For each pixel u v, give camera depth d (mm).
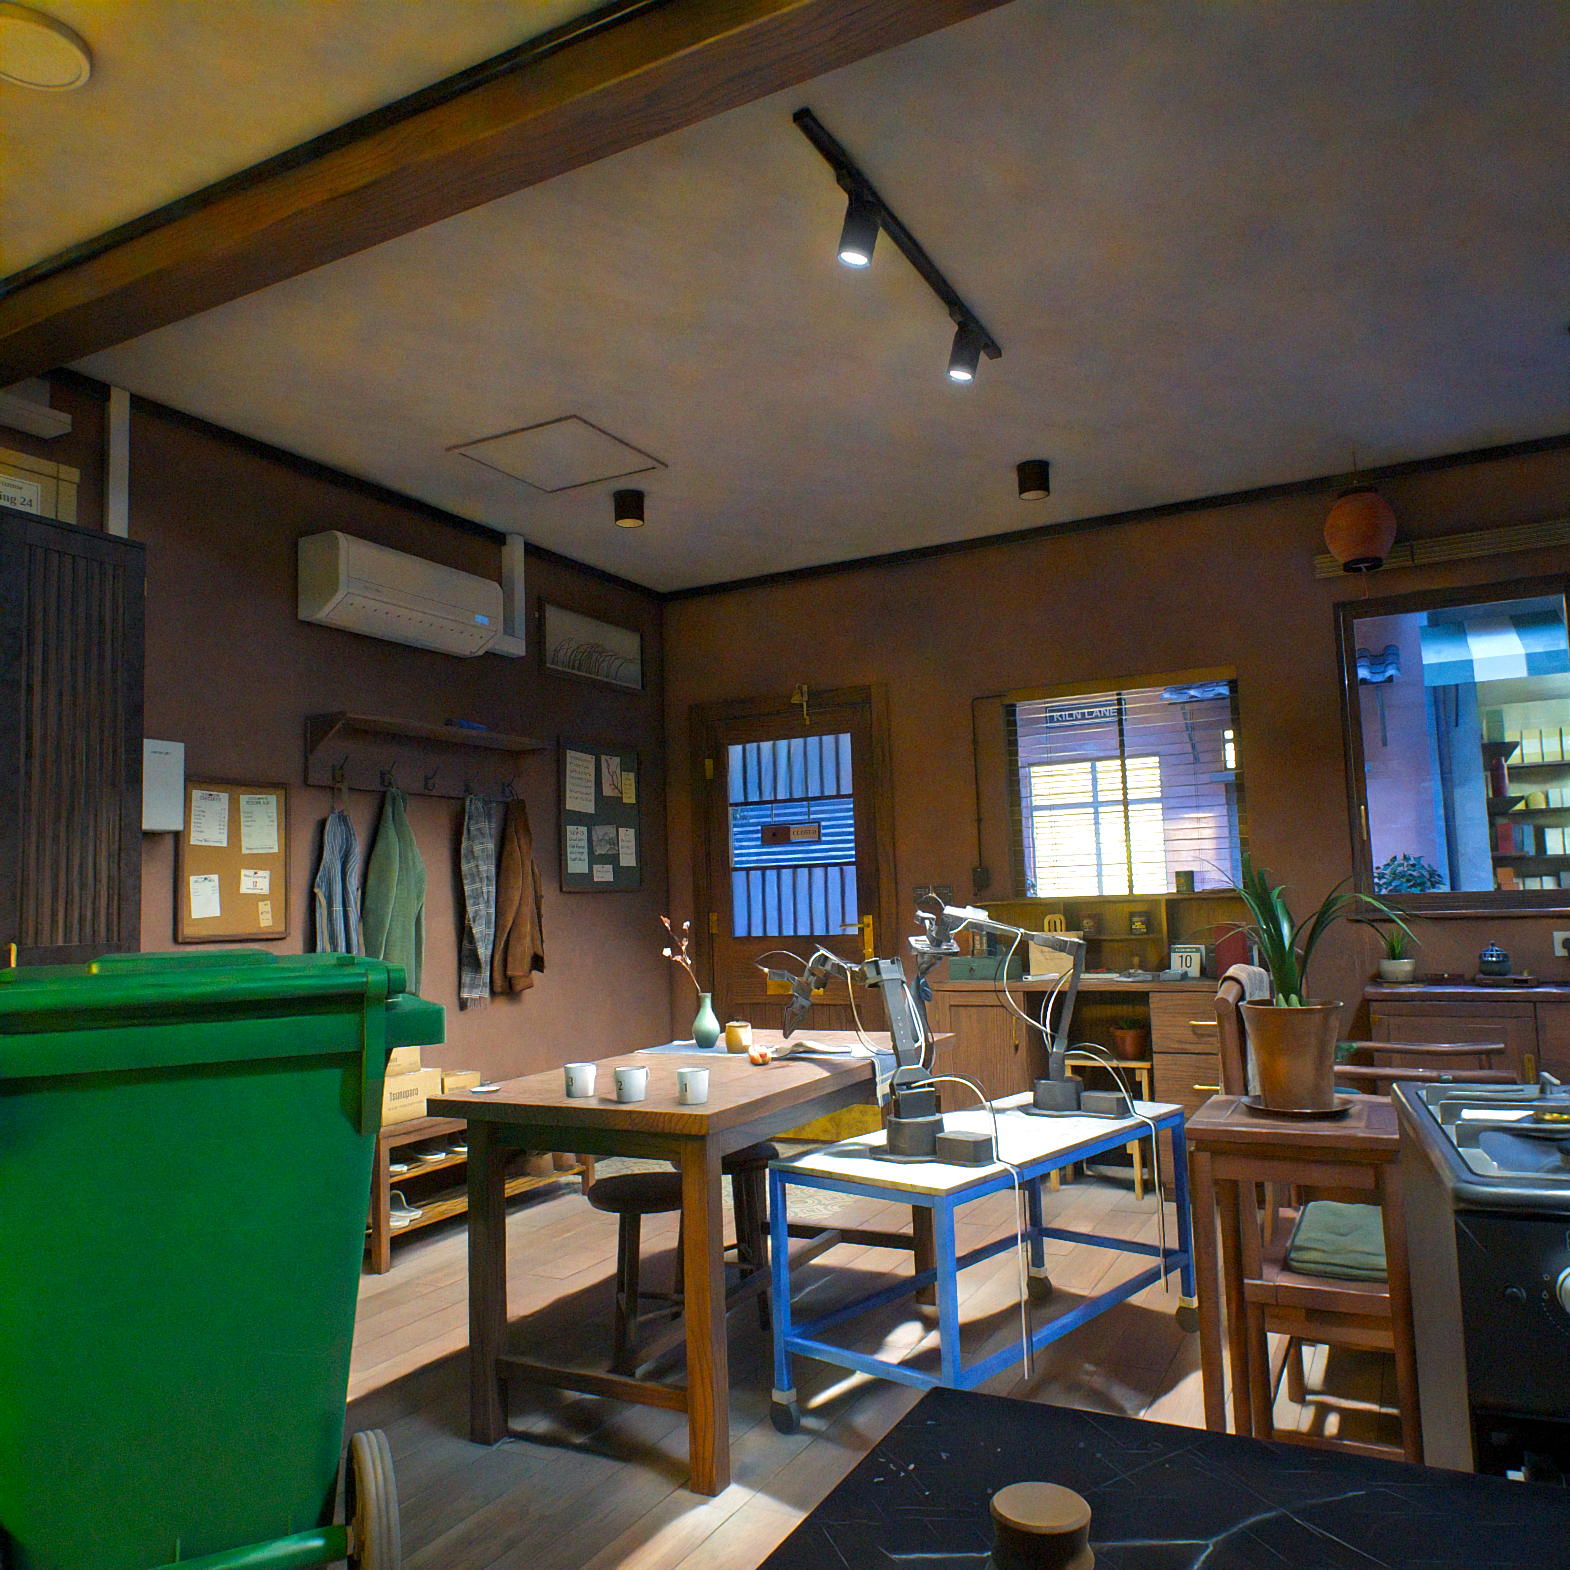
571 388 3785
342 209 2561
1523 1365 1070
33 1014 1774
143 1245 1842
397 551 4432
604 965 5663
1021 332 3512
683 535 5327
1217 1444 657
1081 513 5210
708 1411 2368
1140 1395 2760
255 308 3223
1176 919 5012
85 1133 1810
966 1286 3574
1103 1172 4963
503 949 4958
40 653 2829
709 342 3508
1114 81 2437
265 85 2364
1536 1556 538
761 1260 3296
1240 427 4296
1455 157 2733
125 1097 1834
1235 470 4738
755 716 6021
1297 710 4862
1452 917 4563
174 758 3667
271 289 3129
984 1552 557
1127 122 2568
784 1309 2644
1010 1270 3712
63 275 2953
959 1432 682
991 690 5462
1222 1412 1813
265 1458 1914
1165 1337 3112
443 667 4860
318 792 4261
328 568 4177
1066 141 2626
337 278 3086
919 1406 719
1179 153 2683
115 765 2966
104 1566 1816
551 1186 5052
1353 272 3232
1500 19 2299
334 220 2601
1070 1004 3173
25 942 2745
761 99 2455
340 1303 1969
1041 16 2249
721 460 4443
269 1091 1921
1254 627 4958
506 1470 2497
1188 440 4403
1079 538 5320
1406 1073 3030
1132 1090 5039
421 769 4678
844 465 4537
